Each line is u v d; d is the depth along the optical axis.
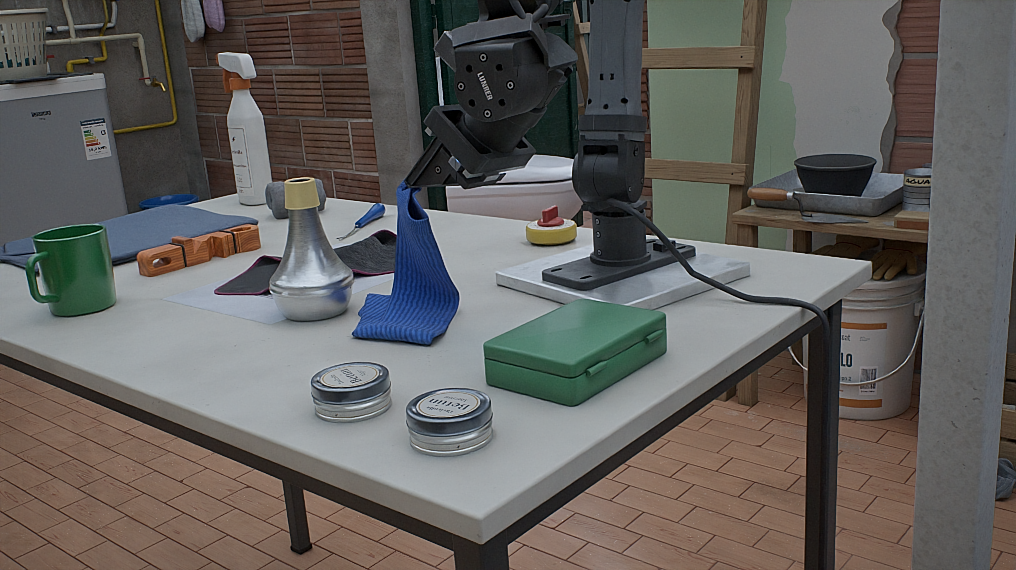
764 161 2.852
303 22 4.025
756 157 2.865
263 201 1.753
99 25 4.413
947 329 0.747
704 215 3.026
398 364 0.938
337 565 2.006
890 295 2.368
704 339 0.946
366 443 0.775
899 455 2.291
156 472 2.475
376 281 1.221
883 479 2.188
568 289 1.077
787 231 2.863
